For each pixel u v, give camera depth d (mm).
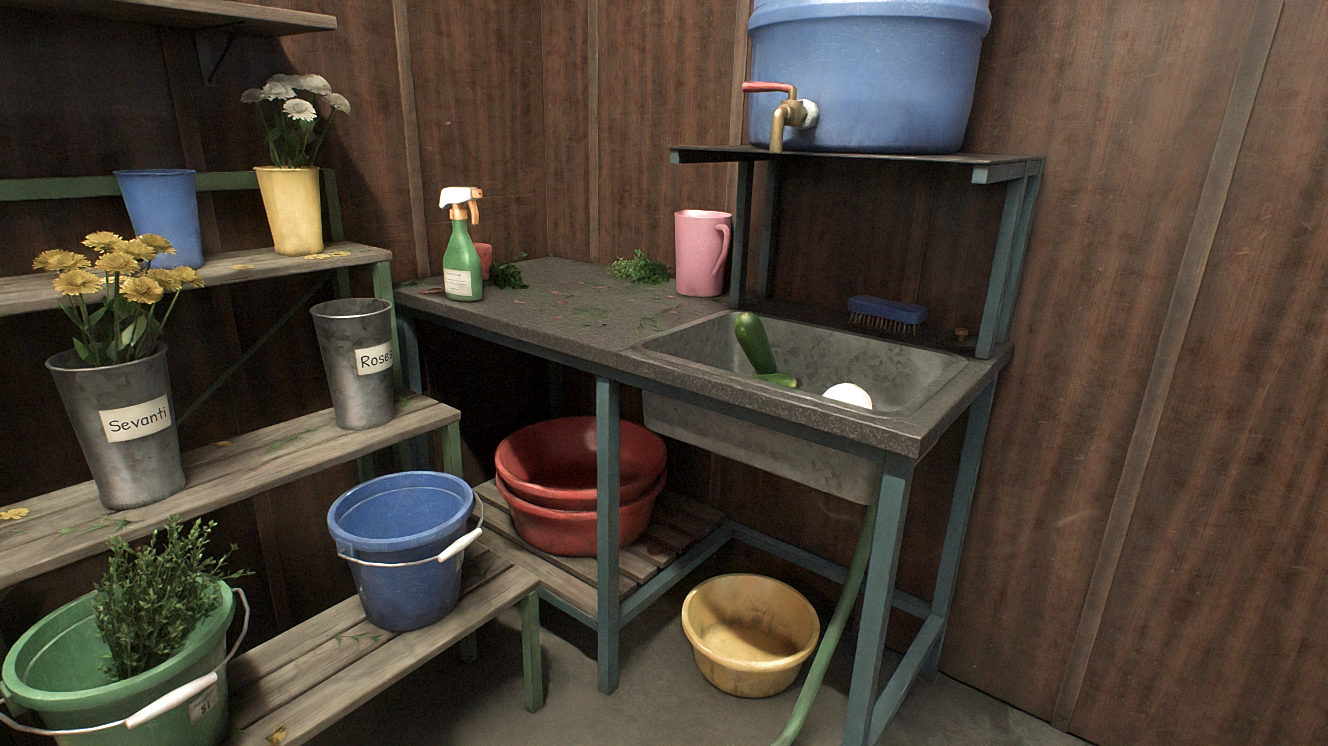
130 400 885
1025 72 1091
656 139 1565
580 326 1223
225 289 1259
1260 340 995
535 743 1265
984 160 835
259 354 1339
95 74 1052
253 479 1014
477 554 1320
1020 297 1177
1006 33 1094
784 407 918
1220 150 965
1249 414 1024
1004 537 1298
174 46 1117
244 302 1296
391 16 1396
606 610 1306
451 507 1206
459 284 1354
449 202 1323
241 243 1269
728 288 1538
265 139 1154
